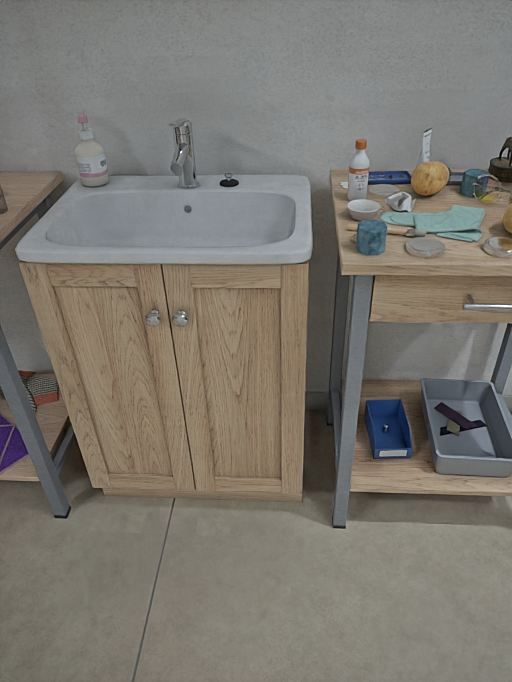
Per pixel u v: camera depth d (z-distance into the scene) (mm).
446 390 1609
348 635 1262
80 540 1485
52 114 1341
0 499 1604
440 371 1751
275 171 1393
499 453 1455
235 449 1385
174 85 1284
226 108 1308
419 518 1512
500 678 1180
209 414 1316
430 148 1335
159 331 1164
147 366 1236
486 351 1692
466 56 1211
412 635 1258
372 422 1472
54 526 1523
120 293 1122
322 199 1430
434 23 1177
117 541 1479
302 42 1214
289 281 1071
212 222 1334
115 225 1347
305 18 1186
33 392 1708
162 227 1347
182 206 1318
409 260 962
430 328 1654
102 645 1259
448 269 954
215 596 1346
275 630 1276
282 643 1252
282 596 1342
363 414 1597
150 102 1310
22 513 1562
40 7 1204
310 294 1607
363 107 1288
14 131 1372
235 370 1227
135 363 1233
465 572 1380
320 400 1848
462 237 1024
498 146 1322
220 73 1262
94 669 1217
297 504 1561
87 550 1460
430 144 1329
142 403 1308
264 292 1099
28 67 1280
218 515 1538
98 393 1296
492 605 1310
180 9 1190
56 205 1242
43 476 1435
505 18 1164
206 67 1257
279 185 1307
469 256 968
